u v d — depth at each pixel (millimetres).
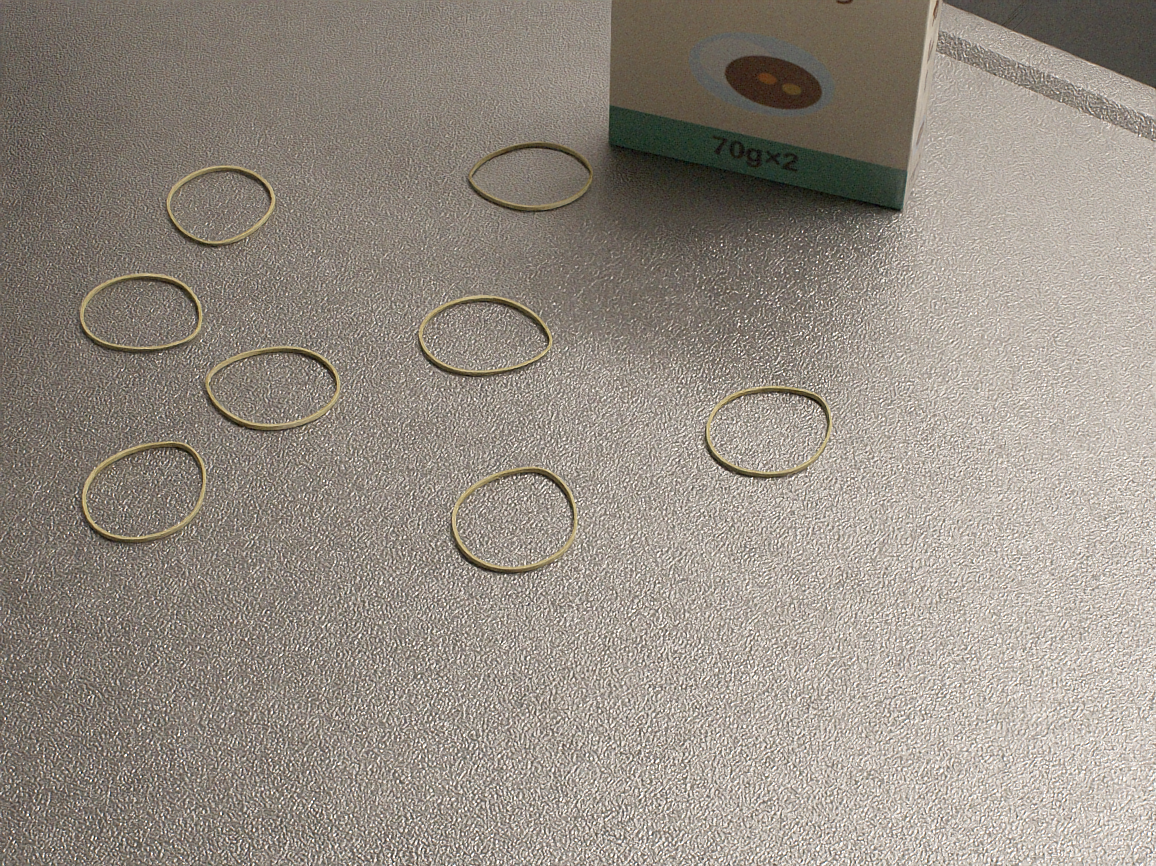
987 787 635
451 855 618
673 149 834
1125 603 685
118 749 642
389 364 758
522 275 790
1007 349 766
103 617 677
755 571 693
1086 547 701
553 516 709
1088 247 805
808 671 665
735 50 795
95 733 646
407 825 625
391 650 670
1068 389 752
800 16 775
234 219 811
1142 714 654
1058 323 776
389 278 789
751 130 816
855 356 763
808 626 678
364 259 796
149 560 694
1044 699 658
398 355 761
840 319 776
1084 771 639
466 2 911
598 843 621
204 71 876
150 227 808
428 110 858
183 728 648
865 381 754
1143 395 750
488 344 765
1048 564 696
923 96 793
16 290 783
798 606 683
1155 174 836
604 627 677
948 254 801
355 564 694
